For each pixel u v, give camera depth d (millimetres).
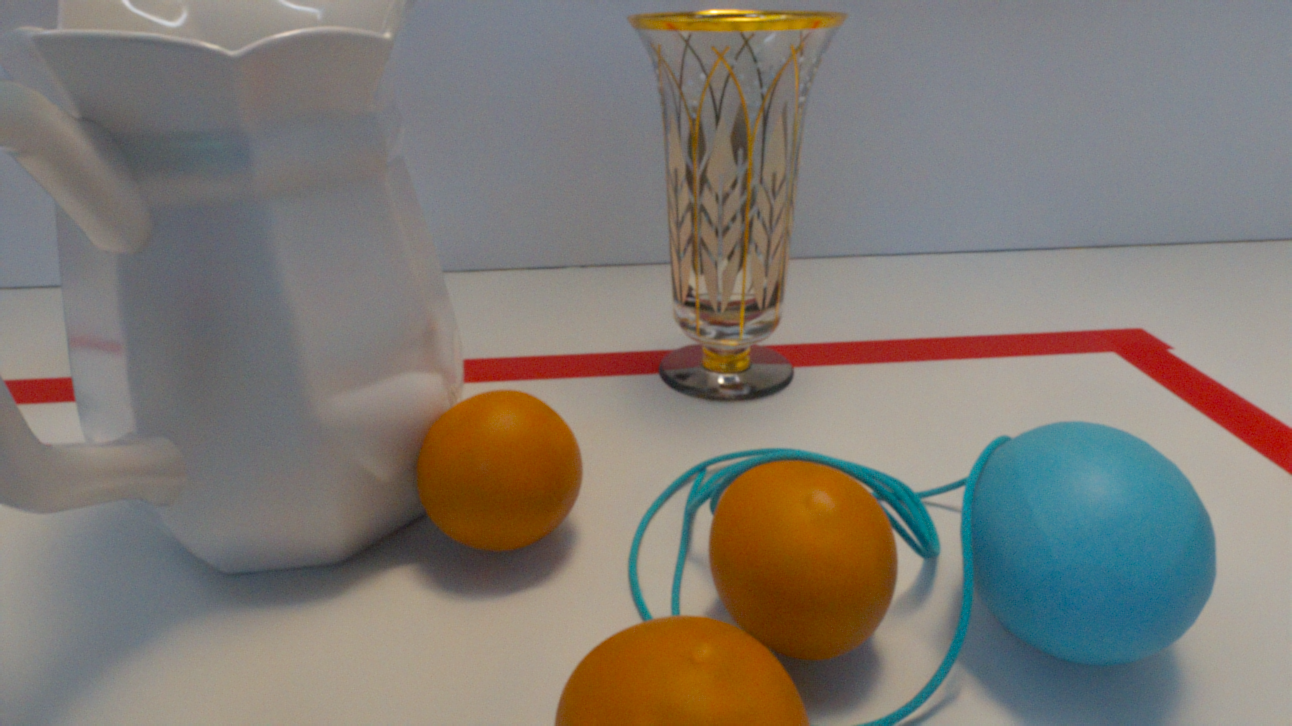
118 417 222
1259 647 221
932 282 486
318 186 216
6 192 472
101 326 216
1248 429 325
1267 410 340
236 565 246
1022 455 210
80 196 188
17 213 477
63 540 269
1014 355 391
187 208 203
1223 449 312
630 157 494
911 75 488
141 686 212
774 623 197
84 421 240
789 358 391
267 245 208
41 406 355
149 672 217
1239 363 381
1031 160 516
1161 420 333
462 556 259
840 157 505
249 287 209
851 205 519
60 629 231
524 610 237
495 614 235
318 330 219
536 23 458
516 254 513
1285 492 286
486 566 255
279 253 209
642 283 491
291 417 220
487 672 215
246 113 197
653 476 300
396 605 239
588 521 275
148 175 197
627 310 451
